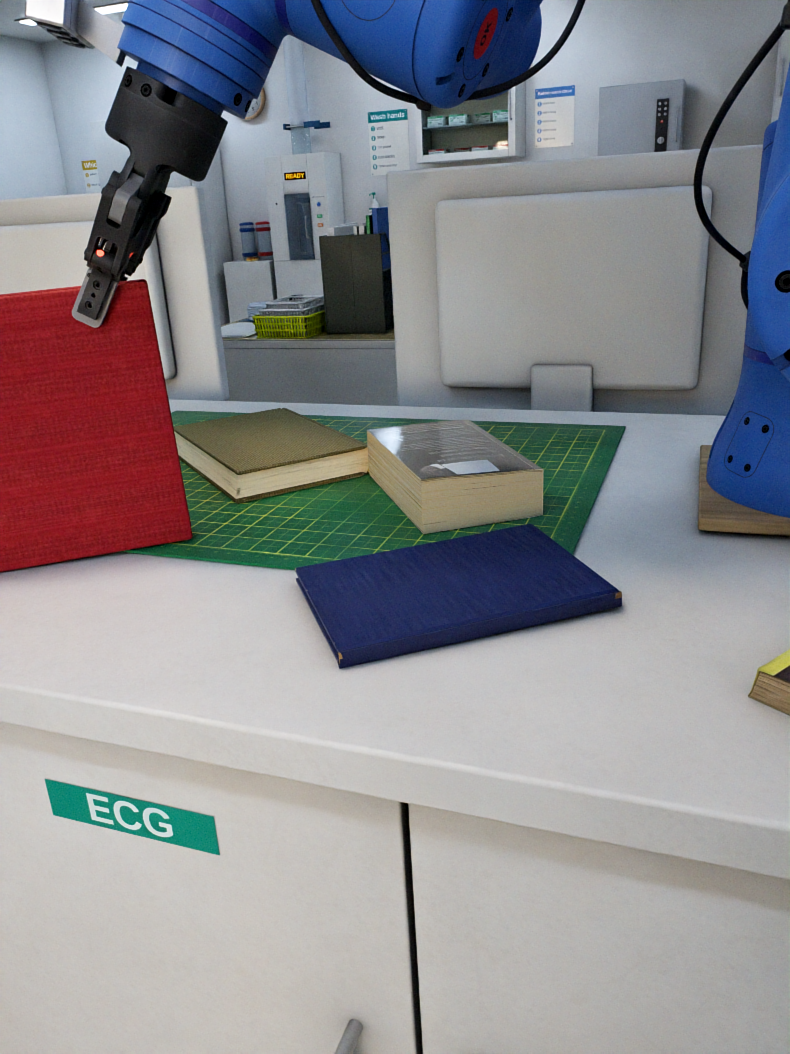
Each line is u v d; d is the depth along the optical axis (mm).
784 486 654
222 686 501
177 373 1385
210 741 473
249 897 539
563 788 402
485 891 468
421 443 779
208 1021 602
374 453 817
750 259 450
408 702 474
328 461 832
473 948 486
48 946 639
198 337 1348
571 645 522
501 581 581
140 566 677
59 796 569
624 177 1053
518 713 458
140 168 583
